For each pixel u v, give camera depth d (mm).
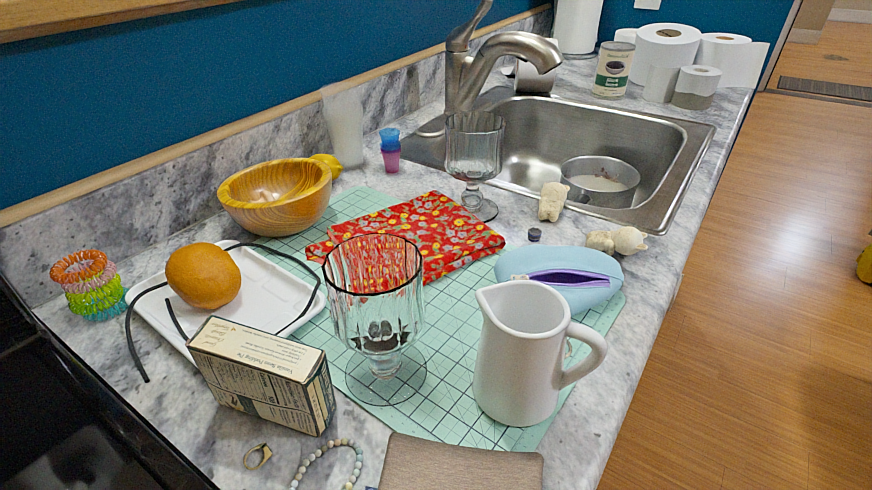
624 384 436
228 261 518
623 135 1008
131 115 569
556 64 787
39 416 412
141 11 531
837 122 3240
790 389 1491
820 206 2367
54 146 515
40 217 509
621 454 1326
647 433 1377
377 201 707
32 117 490
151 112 588
